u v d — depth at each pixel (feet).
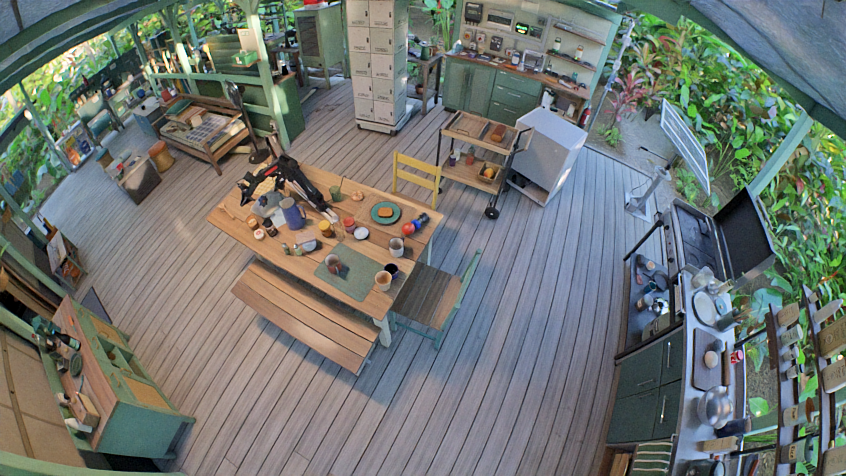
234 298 7.240
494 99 11.651
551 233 9.326
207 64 16.293
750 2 1.388
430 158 11.070
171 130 9.797
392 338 7.063
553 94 11.123
